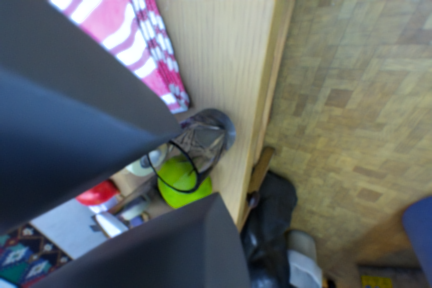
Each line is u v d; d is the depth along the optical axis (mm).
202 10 113
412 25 533
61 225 642
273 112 869
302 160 923
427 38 532
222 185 199
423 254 666
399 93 615
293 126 853
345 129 747
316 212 1054
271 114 872
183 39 130
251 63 114
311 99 753
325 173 895
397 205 806
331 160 845
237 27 108
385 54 585
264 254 679
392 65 590
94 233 775
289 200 908
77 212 677
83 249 753
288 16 512
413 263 916
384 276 985
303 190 1019
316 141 834
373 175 788
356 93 668
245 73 120
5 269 545
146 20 121
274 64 592
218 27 114
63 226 649
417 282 885
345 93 684
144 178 304
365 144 740
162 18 131
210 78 136
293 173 993
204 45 124
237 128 147
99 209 459
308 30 645
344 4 574
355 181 840
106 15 143
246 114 136
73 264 53
